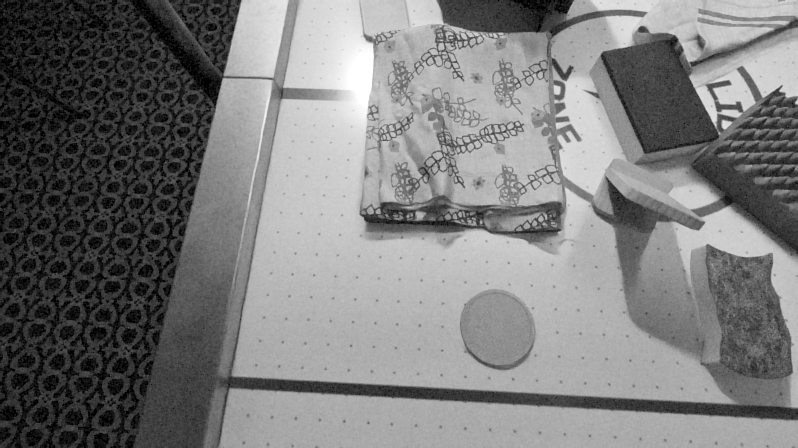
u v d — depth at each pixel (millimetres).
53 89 1444
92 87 1444
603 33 535
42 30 1537
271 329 414
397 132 464
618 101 466
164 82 1446
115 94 1433
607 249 437
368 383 396
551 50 527
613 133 484
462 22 545
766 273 398
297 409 389
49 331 1161
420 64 477
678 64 469
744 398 385
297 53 532
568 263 432
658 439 375
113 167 1335
